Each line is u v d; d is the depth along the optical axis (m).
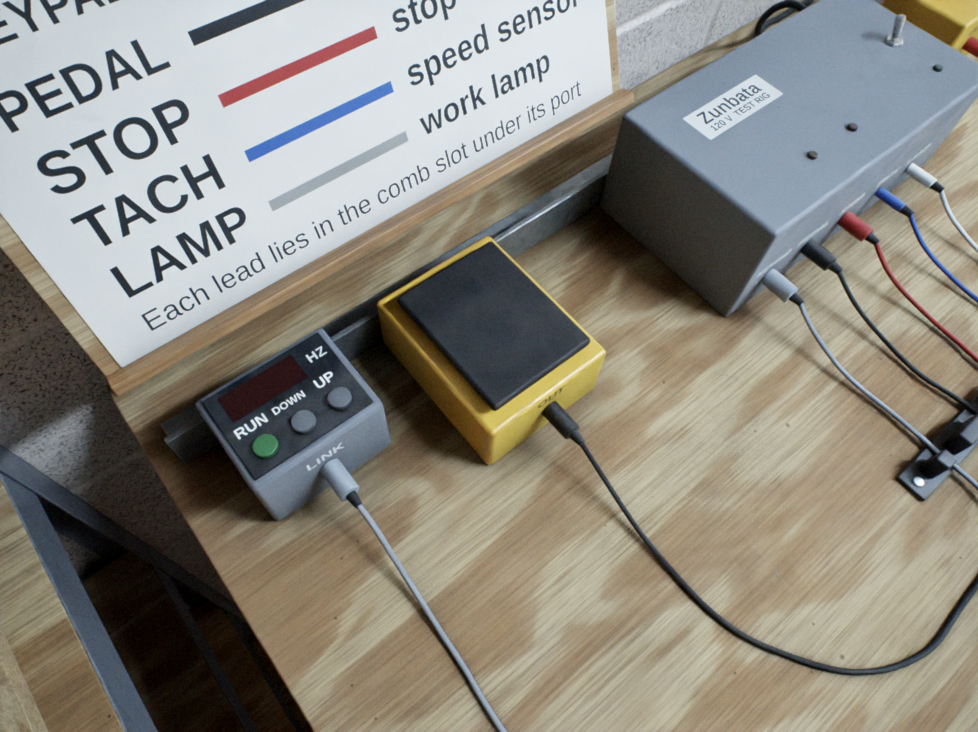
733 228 0.525
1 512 0.469
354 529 0.492
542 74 0.487
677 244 0.587
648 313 0.592
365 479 0.510
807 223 0.532
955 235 0.647
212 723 0.657
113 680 0.437
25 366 0.493
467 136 0.473
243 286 0.425
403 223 0.458
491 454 0.497
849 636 0.467
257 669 0.918
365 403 0.461
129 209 0.366
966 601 0.477
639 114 0.554
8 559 0.454
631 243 0.630
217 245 0.404
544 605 0.470
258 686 0.908
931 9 0.709
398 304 0.516
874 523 0.506
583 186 0.608
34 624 0.435
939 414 0.553
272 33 0.369
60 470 0.597
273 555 0.481
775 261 0.555
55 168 0.338
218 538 0.485
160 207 0.375
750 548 0.494
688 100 0.564
